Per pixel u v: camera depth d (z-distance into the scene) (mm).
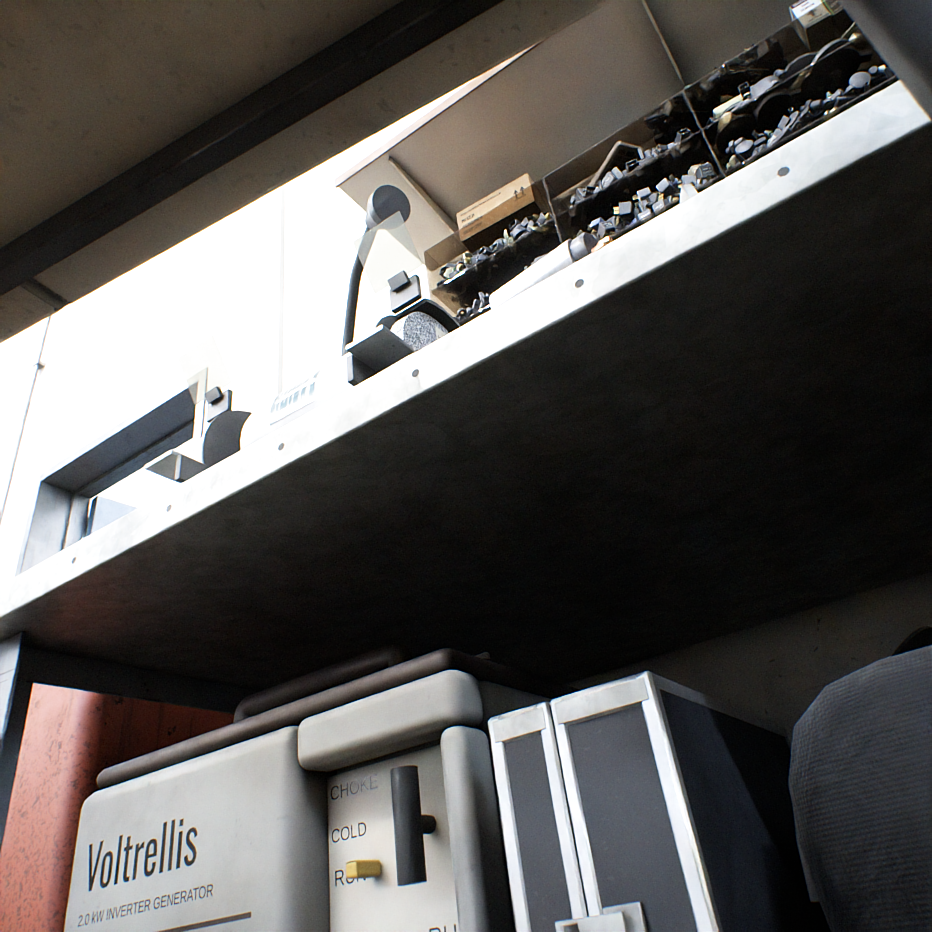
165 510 738
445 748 586
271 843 641
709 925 410
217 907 646
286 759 672
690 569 1001
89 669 964
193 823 700
